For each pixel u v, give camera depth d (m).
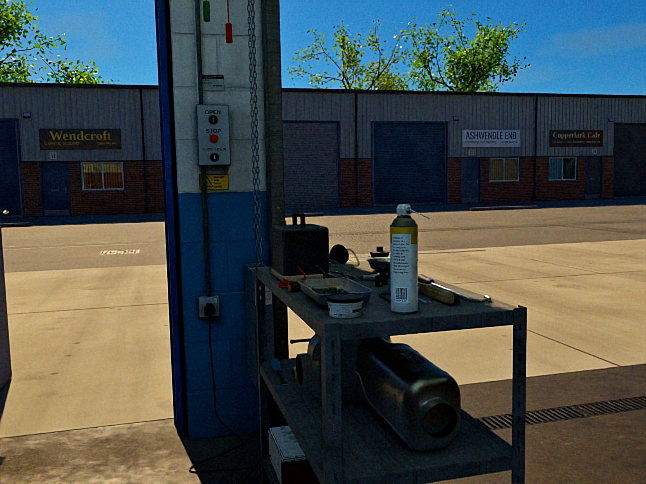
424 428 1.467
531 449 2.638
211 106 2.617
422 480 1.435
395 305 1.445
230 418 2.837
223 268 2.766
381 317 1.407
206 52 2.662
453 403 1.515
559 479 2.372
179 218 2.713
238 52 2.697
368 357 1.753
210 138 2.620
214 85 2.680
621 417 2.967
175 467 2.537
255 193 2.773
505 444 1.557
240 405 2.844
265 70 2.679
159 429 2.934
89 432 2.915
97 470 2.524
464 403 3.194
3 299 3.664
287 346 2.766
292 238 1.898
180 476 2.457
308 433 1.650
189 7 2.626
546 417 3.003
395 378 1.565
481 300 1.547
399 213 1.433
